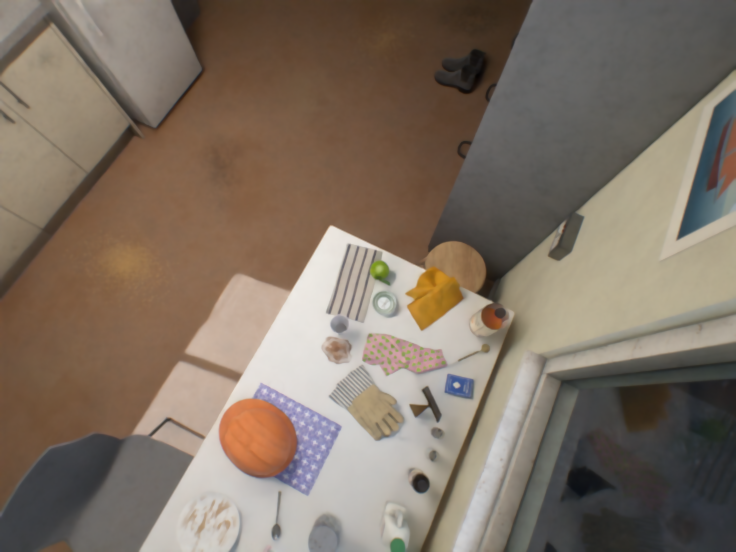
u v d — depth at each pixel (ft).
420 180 8.184
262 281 7.465
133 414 6.715
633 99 3.232
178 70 8.143
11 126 5.957
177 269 7.503
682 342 2.140
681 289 2.193
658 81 3.022
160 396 6.810
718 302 1.886
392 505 4.050
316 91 8.812
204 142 8.358
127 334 7.118
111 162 8.124
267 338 4.722
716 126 2.617
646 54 2.897
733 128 2.421
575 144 3.887
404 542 3.555
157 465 5.127
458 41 9.327
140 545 4.857
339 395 4.517
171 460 5.125
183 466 5.099
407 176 8.207
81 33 6.178
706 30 2.607
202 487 4.232
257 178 8.124
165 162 8.194
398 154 8.362
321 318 4.807
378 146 8.412
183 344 7.084
